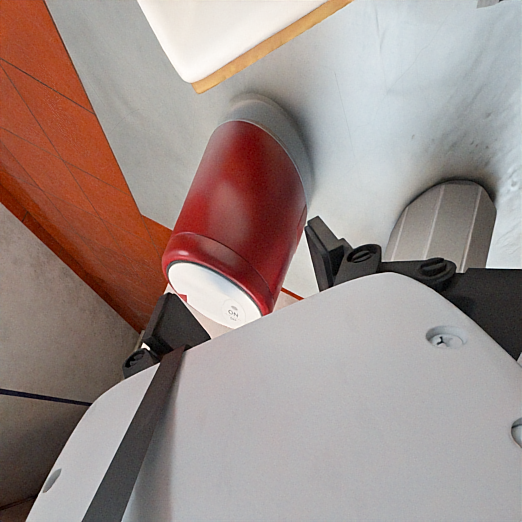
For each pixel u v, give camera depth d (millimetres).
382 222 179
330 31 105
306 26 86
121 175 1095
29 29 708
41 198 1410
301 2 75
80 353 2457
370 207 171
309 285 272
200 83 110
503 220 154
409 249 141
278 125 141
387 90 116
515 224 154
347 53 109
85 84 151
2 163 1240
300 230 162
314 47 110
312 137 143
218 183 122
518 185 135
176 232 124
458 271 126
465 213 132
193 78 101
